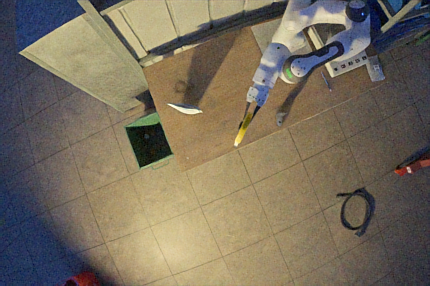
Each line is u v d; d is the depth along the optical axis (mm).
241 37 1483
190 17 1353
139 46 1414
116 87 1702
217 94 1439
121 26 1163
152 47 1490
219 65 1460
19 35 902
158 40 1445
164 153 2146
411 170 1895
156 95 1440
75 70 1263
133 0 985
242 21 1571
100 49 1204
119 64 1435
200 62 1463
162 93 1442
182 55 1470
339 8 970
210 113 1426
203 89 1443
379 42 1887
